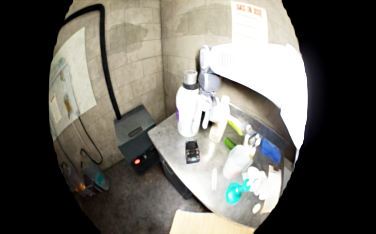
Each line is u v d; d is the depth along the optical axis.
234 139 0.457
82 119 0.524
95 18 0.361
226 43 0.506
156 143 0.488
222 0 0.371
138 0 0.649
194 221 0.202
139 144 0.806
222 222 0.148
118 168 0.986
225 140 0.431
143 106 1.124
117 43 0.704
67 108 0.262
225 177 0.292
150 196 0.768
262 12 0.164
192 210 0.623
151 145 0.945
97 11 0.338
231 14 0.377
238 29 0.387
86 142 0.579
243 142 0.419
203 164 0.375
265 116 0.367
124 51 0.802
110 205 0.423
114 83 0.822
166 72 1.239
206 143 0.474
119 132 0.749
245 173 0.260
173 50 0.984
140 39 0.895
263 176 0.164
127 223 0.326
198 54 0.742
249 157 0.320
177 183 0.589
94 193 0.375
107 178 0.723
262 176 0.156
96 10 0.320
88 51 0.447
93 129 0.679
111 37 0.622
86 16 0.238
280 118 0.231
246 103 0.503
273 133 0.286
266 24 0.182
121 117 0.936
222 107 0.385
